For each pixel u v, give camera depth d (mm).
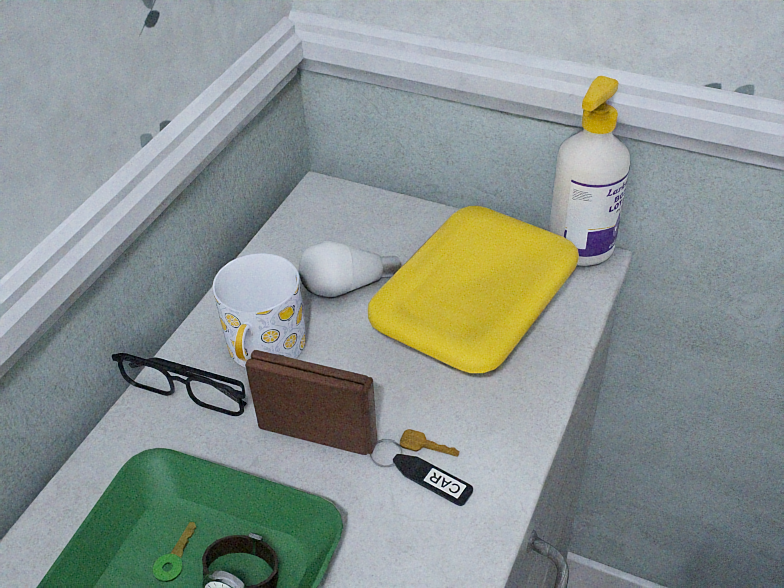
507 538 744
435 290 861
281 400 789
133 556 739
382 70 1005
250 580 721
